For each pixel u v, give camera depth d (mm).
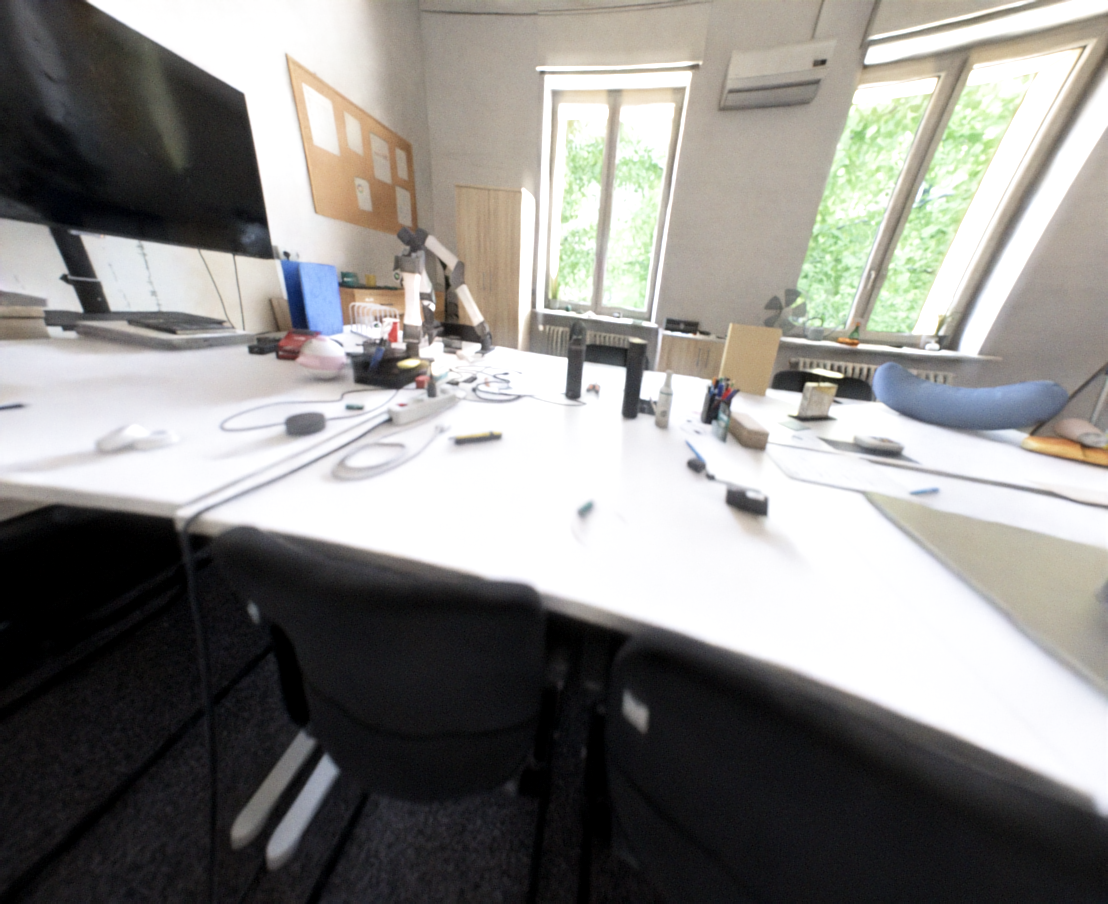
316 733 592
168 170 1664
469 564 498
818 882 389
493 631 389
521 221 3391
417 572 505
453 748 519
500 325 3705
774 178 3209
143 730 1009
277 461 692
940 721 404
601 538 577
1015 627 581
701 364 3309
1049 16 2832
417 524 565
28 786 948
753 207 3290
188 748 970
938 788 285
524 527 582
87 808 905
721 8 3048
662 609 463
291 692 638
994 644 545
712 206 3359
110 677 1119
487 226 3483
